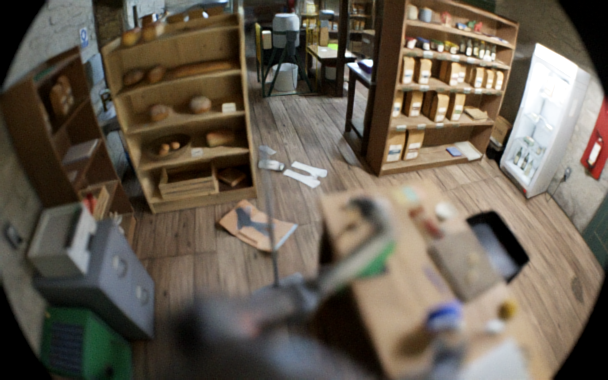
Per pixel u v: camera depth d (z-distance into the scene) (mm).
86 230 1199
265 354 319
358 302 897
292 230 2231
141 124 1943
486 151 3200
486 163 3103
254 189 2514
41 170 1118
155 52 1831
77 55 1270
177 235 2245
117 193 2079
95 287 1065
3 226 801
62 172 1184
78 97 1476
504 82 2429
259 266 2051
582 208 2068
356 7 5696
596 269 1677
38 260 924
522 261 1186
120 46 1613
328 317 1647
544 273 1820
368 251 809
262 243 2203
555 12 1740
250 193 2558
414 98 2488
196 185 2360
